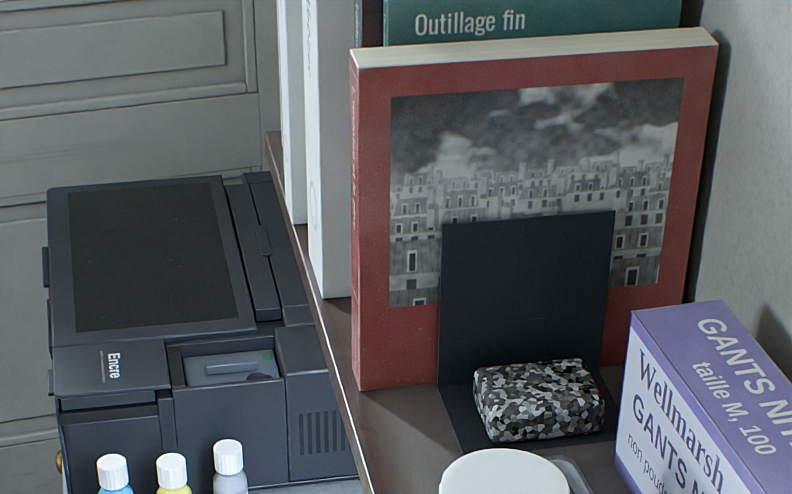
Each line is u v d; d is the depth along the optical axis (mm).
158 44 2448
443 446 1045
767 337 988
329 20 1060
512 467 879
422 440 1050
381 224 1016
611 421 1069
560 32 1020
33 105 2446
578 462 1033
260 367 1836
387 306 1056
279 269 1971
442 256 1034
